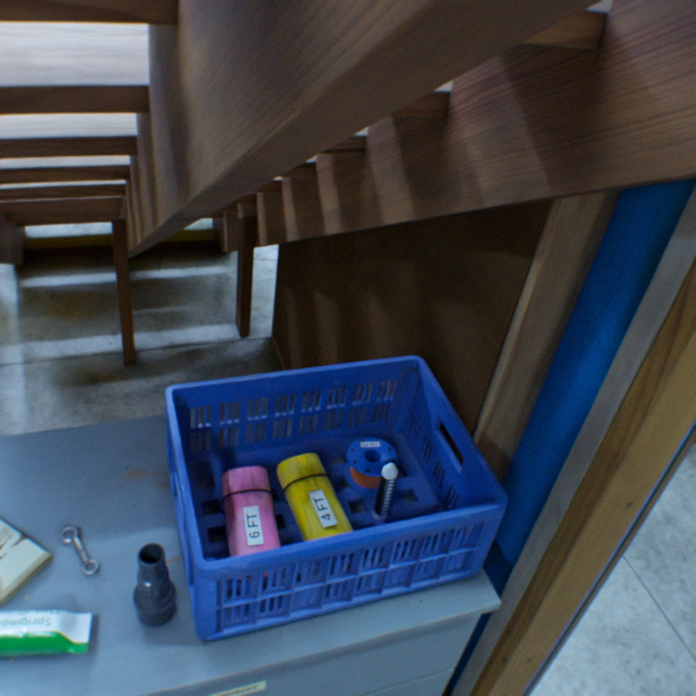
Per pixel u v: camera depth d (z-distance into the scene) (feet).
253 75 0.985
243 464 3.477
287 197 5.980
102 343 7.725
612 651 5.593
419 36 0.540
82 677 2.566
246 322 8.065
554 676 5.356
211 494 3.303
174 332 8.058
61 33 3.057
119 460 3.434
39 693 2.491
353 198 4.439
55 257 8.922
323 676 3.060
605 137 2.210
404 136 3.628
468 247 3.561
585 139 2.302
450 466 3.293
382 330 4.799
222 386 3.192
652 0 1.952
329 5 0.660
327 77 0.685
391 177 3.838
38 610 2.615
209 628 2.666
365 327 5.115
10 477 3.250
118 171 4.665
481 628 4.483
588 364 3.221
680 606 6.026
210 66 1.316
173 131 2.006
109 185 5.622
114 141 3.646
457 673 4.891
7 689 2.484
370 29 0.572
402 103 0.780
